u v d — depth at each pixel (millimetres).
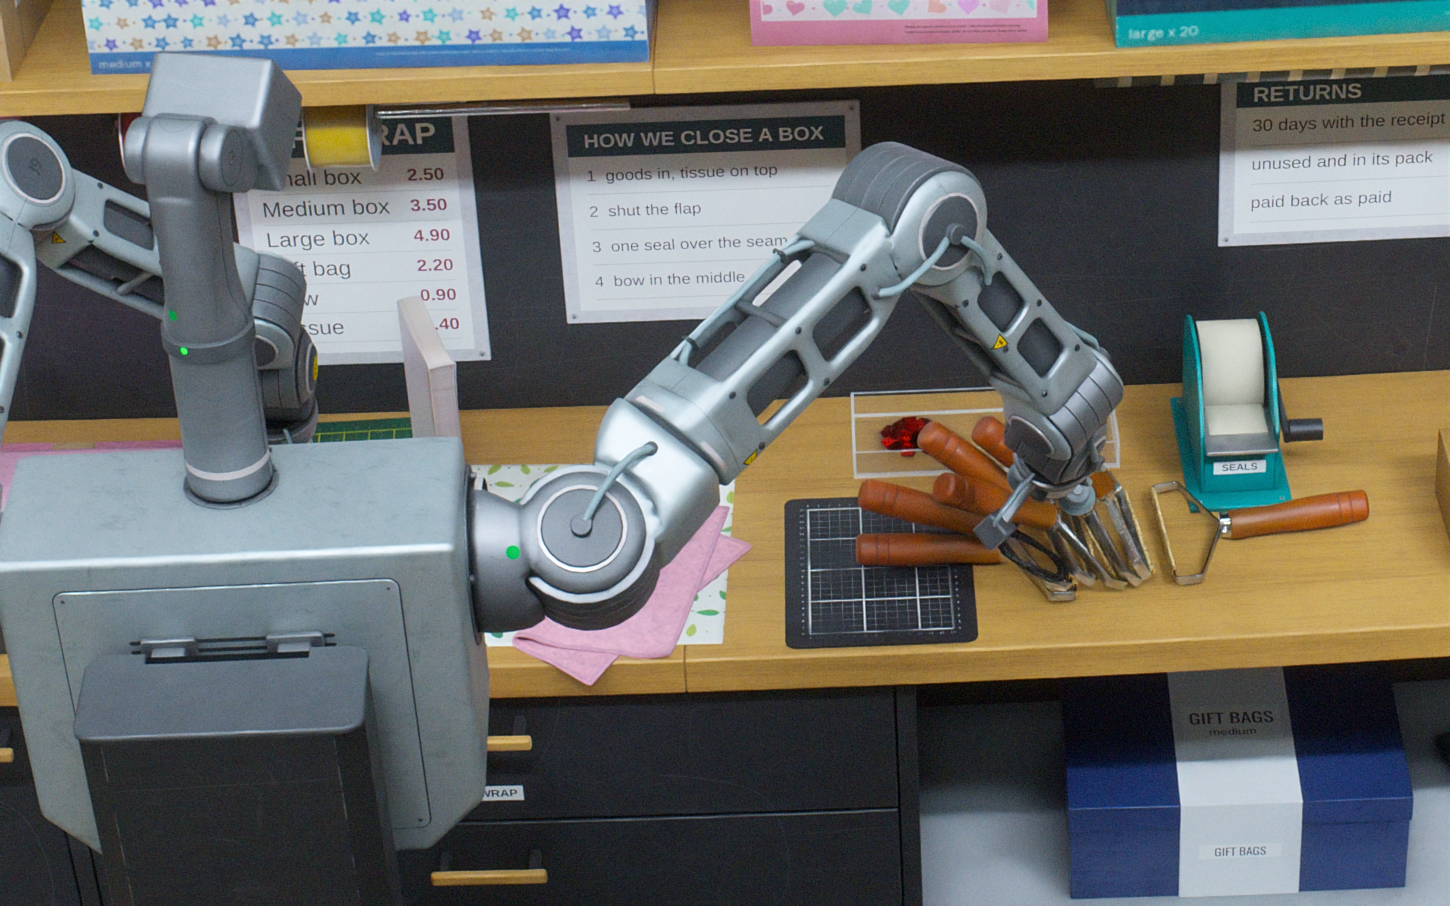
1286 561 3185
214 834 2242
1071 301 3421
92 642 2301
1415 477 3308
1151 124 3338
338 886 2271
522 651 3064
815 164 3328
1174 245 3399
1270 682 3470
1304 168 3364
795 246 2551
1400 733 3390
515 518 2391
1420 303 3448
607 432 2430
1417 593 3135
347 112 3054
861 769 3147
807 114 3304
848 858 3194
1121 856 3323
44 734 2334
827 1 2988
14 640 2296
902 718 3123
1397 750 3366
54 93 2944
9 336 2523
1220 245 3397
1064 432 2712
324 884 2269
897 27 3000
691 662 3056
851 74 2984
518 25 2961
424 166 3303
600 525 2392
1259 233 3394
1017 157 3345
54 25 3058
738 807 3159
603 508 2398
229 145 2238
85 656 2306
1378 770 3338
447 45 2967
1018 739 3581
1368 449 3354
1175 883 3341
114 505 2337
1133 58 2994
